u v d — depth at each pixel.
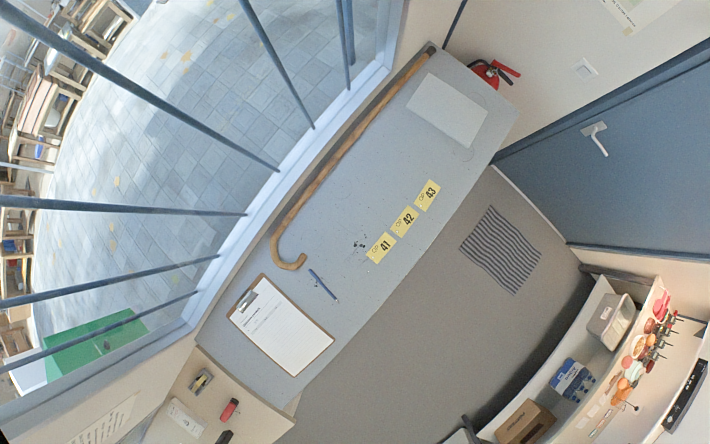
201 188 1.809
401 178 0.808
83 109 1.844
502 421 1.428
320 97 1.835
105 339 0.469
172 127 1.830
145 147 1.822
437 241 1.794
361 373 1.759
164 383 0.726
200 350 0.867
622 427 0.722
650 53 0.341
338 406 1.746
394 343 1.768
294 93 0.497
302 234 0.801
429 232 0.802
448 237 1.795
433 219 0.804
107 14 1.907
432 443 1.729
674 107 0.380
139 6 1.896
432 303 1.779
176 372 0.813
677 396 0.389
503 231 1.791
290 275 0.797
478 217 1.800
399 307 1.778
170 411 0.808
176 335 0.623
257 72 1.844
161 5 1.888
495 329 1.770
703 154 0.339
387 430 1.737
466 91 0.819
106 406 0.315
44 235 1.786
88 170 1.817
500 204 1.804
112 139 1.827
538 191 1.603
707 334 0.400
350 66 1.843
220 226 1.801
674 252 0.712
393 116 0.815
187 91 1.839
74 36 1.188
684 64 0.244
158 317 1.769
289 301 0.791
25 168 1.249
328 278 0.797
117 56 1.866
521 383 1.750
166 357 0.611
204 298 0.714
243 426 0.849
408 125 0.814
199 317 0.711
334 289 0.796
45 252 1.777
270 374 0.784
